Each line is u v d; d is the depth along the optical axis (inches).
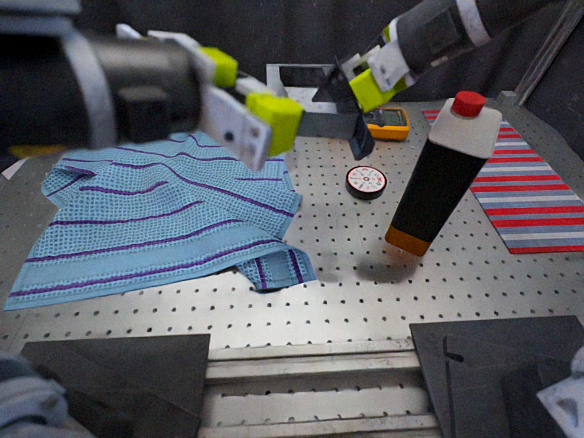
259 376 11.92
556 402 8.48
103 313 14.69
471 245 17.63
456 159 11.86
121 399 10.79
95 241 17.43
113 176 18.96
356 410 12.12
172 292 15.47
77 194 17.57
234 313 14.76
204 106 6.66
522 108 28.22
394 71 9.32
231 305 15.11
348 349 12.56
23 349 12.22
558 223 18.61
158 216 18.76
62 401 7.10
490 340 12.64
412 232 15.96
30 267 16.26
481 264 16.77
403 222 15.81
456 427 10.34
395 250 17.34
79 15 22.09
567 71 24.21
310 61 25.90
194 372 11.72
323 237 17.91
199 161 21.91
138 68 5.57
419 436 10.79
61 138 5.10
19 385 6.36
